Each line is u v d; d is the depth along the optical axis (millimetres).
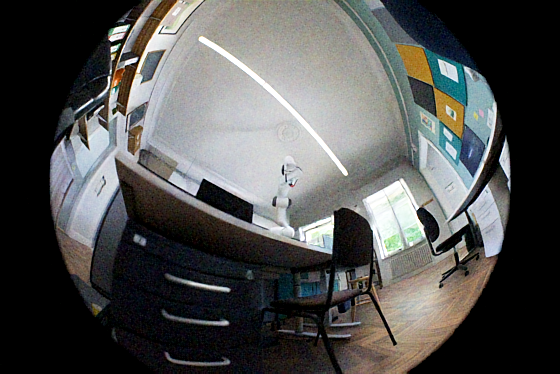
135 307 89
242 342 198
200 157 3710
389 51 1096
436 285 549
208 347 135
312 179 4495
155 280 172
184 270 240
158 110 2373
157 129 2824
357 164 4006
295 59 1988
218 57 1837
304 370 203
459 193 1640
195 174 3800
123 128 1384
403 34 507
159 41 714
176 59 1519
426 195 2588
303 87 2435
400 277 2151
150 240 213
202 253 301
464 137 513
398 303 778
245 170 4157
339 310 1295
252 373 113
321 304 356
